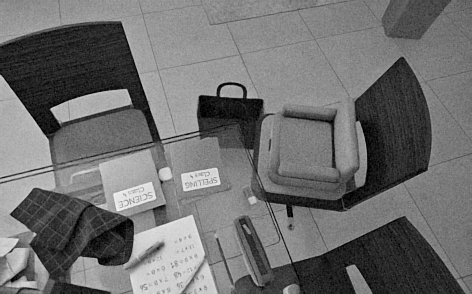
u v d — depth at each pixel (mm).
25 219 941
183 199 993
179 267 901
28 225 930
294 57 2346
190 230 952
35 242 898
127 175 1024
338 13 2606
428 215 1800
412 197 1849
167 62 2263
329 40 2449
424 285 856
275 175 1257
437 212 1811
